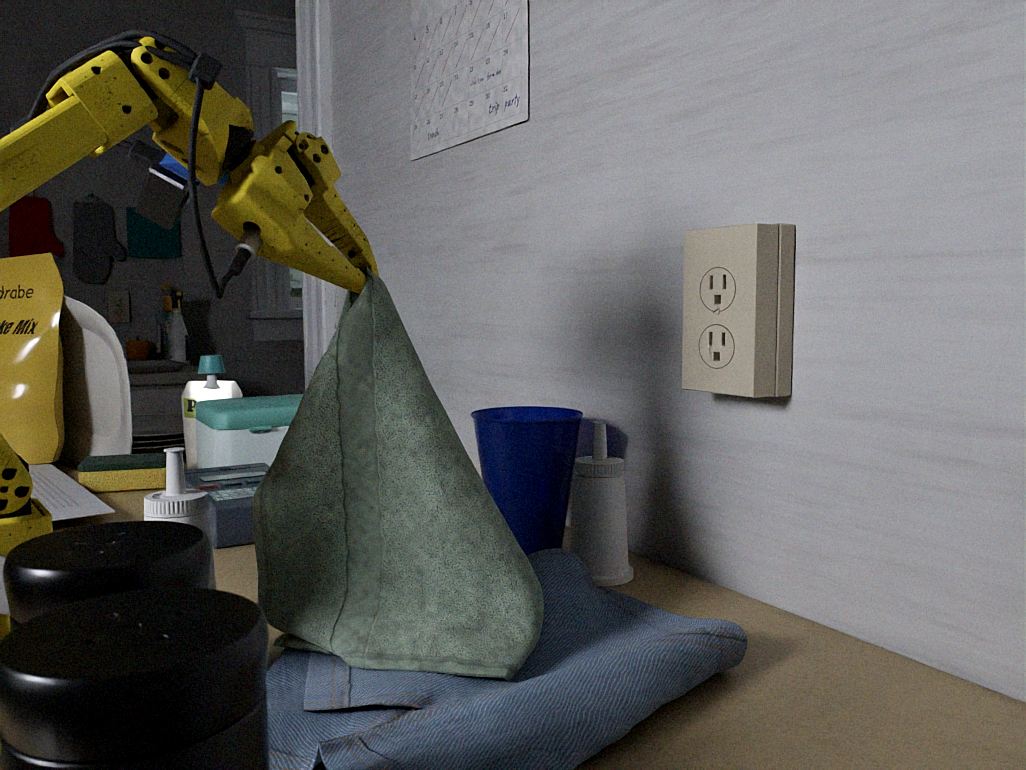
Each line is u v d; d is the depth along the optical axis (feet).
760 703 1.485
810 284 1.856
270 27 10.933
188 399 3.620
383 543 1.665
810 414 1.874
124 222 10.369
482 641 1.565
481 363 3.152
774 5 1.899
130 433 3.446
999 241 1.498
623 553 2.139
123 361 3.342
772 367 1.880
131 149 1.672
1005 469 1.510
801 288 1.877
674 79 2.189
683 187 2.182
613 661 1.423
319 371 1.634
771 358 1.877
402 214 3.693
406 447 1.635
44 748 0.581
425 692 1.432
